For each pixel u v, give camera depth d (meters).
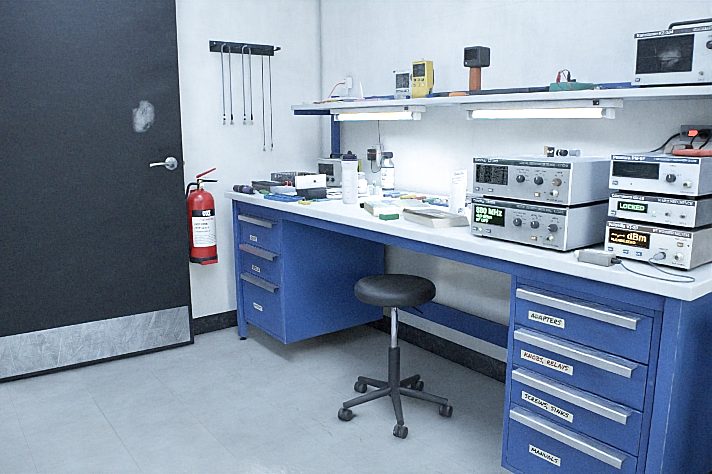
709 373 1.615
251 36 3.269
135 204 2.886
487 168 1.735
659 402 1.363
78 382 2.692
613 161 1.468
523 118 2.443
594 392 1.525
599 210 1.639
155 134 2.888
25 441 2.170
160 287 3.020
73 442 2.171
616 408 1.463
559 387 1.588
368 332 3.365
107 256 2.848
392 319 2.358
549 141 2.355
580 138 2.243
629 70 2.054
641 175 1.416
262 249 2.942
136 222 2.902
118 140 2.794
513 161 1.658
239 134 3.314
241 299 3.196
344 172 2.567
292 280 2.835
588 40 2.165
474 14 2.582
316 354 3.043
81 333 2.831
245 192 2.965
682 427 1.549
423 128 2.927
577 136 2.252
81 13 2.615
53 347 2.767
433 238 1.876
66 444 2.156
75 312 2.802
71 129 2.669
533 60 2.369
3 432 2.231
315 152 3.648
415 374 2.793
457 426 2.303
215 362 2.937
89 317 2.842
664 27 1.937
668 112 1.963
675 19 1.904
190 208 3.075
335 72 3.462
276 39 3.367
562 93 1.916
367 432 2.262
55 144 2.641
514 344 1.724
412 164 3.022
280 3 3.348
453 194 2.180
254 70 3.312
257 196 2.874
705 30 1.582
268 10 3.309
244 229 3.080
